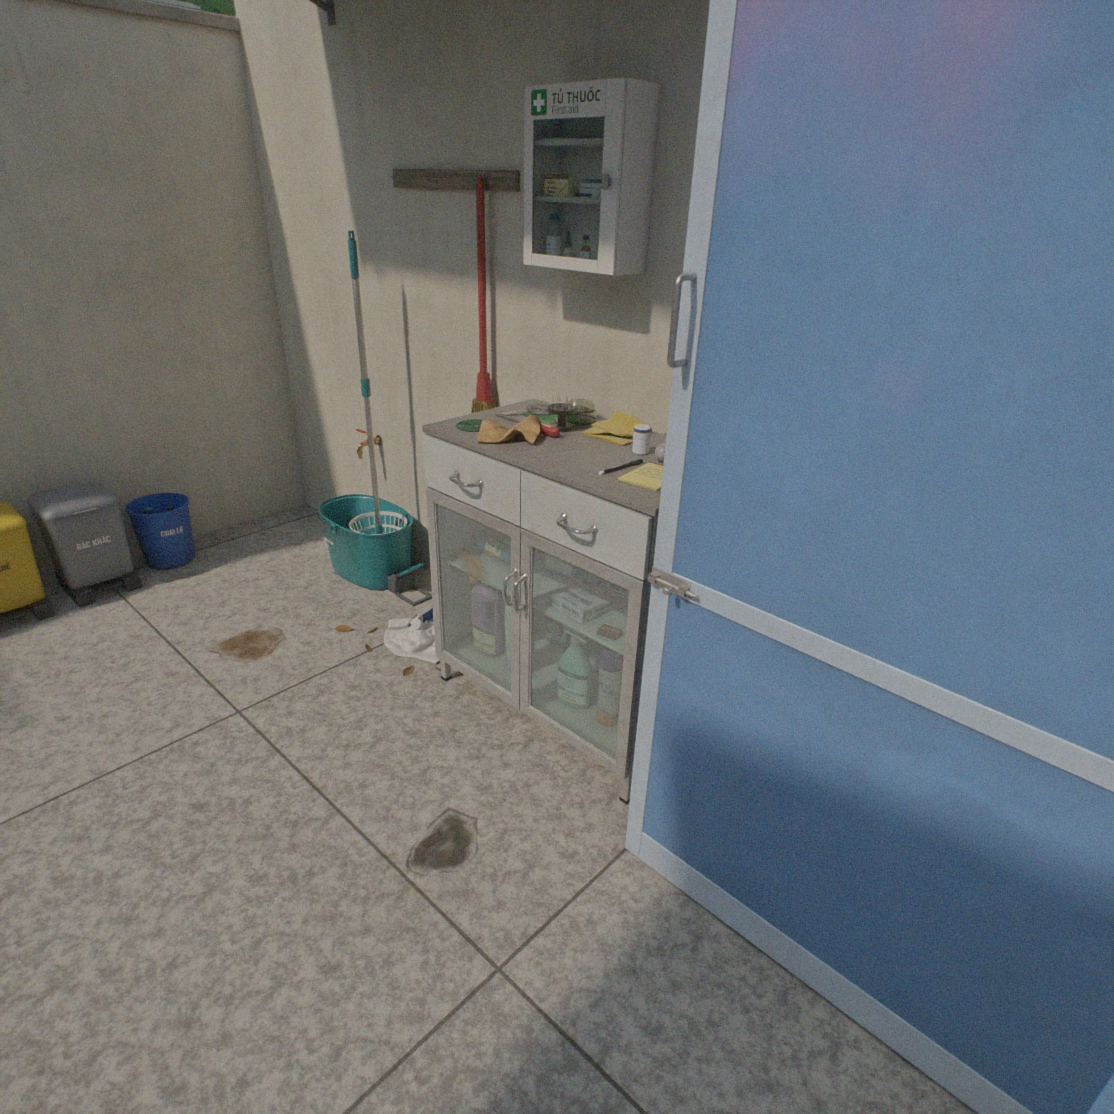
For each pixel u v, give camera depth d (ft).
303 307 10.253
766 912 5.038
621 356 6.685
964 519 3.313
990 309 2.985
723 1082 4.440
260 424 11.147
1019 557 3.202
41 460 9.176
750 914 5.141
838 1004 4.813
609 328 6.677
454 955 5.122
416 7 7.042
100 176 8.653
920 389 3.271
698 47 5.307
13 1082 4.328
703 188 3.682
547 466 5.767
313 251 9.626
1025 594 3.232
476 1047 4.579
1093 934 3.495
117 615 8.941
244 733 7.107
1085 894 3.462
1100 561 2.992
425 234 7.999
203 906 5.409
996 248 2.905
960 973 4.089
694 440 4.220
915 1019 4.416
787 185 3.399
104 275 9.014
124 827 6.042
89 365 9.217
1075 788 3.342
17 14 7.668
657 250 6.075
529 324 7.354
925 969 4.248
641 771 5.493
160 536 9.732
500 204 7.108
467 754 6.935
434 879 5.677
